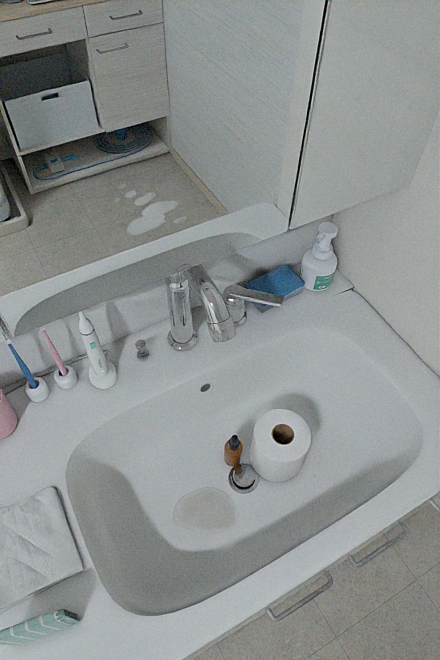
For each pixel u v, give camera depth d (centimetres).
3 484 74.9
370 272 94.6
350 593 136.2
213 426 98.8
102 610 64.5
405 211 79.6
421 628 130.7
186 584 80.8
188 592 79.5
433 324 84.3
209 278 66.6
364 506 73.7
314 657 126.5
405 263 84.6
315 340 96.8
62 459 77.6
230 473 93.5
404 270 85.6
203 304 65.9
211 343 91.9
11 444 79.0
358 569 140.1
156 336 92.7
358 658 126.4
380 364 89.5
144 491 90.9
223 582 79.9
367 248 92.5
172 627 63.4
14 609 64.3
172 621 63.9
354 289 101.8
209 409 97.6
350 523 72.0
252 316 96.0
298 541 82.8
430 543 144.6
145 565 82.3
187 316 84.2
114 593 68.2
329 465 94.6
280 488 91.9
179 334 87.8
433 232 75.9
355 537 70.7
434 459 78.2
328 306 97.8
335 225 90.7
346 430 98.1
